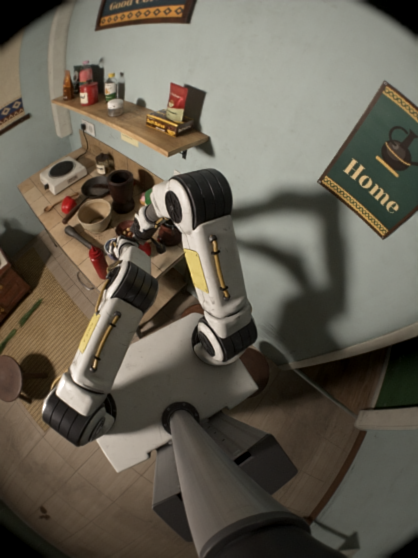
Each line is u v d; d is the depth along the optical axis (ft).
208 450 0.513
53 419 0.857
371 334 2.537
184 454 0.537
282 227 2.441
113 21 1.110
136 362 1.576
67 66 2.110
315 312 3.045
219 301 1.166
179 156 2.616
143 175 3.341
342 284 2.391
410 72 0.507
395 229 1.509
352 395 5.250
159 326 5.004
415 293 1.728
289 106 1.418
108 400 1.368
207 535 0.167
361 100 1.009
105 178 3.449
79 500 2.660
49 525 1.774
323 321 3.053
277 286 3.226
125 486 3.201
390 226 1.526
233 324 1.269
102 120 1.977
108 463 3.368
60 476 2.831
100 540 2.116
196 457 0.472
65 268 5.015
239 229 2.922
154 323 5.007
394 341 2.251
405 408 3.573
